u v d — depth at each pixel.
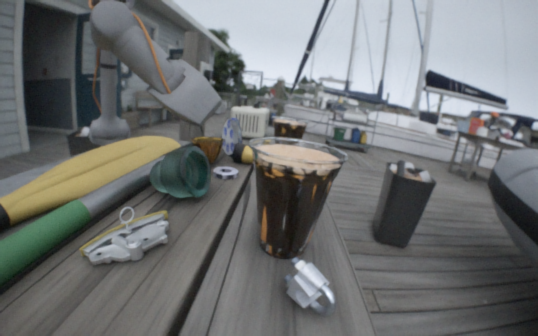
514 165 0.853
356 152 4.384
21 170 1.667
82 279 0.150
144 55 0.310
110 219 0.242
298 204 0.190
